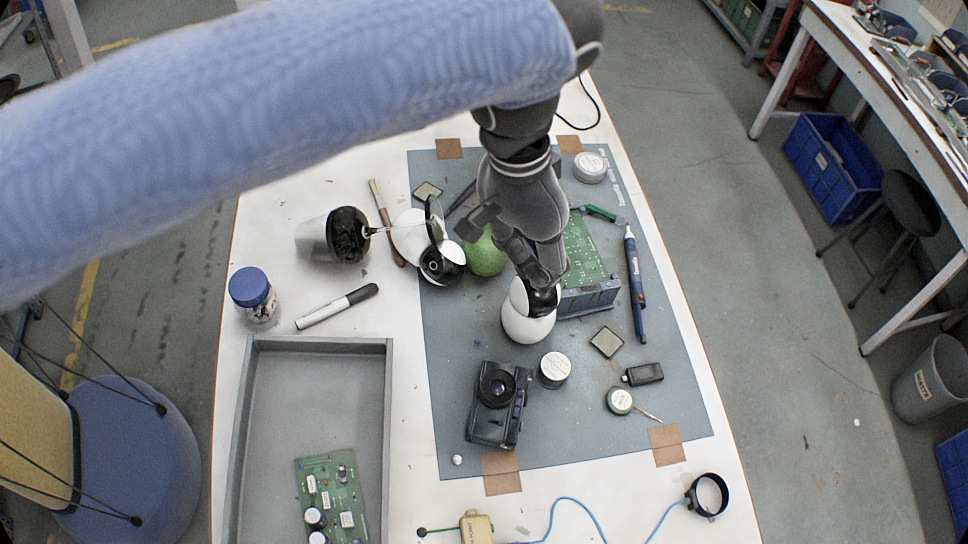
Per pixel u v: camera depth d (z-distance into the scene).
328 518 0.621
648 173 2.184
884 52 1.503
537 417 0.730
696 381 0.777
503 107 0.405
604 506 0.665
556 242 0.555
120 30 2.666
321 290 0.819
